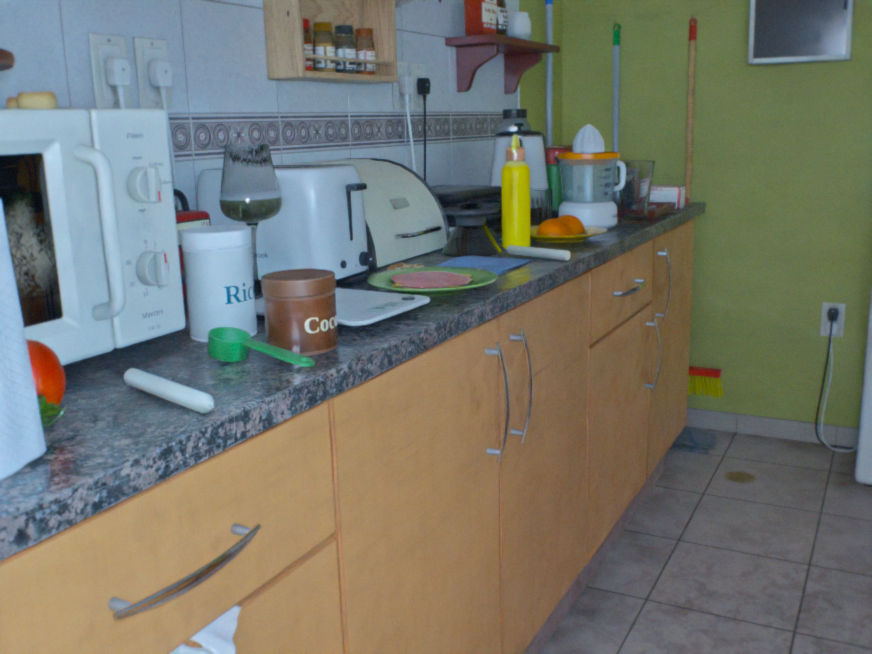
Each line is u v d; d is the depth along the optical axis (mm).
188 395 771
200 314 1017
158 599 697
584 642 1876
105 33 1335
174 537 751
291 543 906
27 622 623
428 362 1144
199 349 995
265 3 1647
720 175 2947
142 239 950
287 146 1757
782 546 2266
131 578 711
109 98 1344
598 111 3096
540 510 1578
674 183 3025
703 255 3031
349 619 1021
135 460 668
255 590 859
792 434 3006
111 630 695
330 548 972
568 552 1748
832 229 2817
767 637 1869
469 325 1180
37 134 822
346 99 1928
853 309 2839
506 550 1446
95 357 972
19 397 642
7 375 629
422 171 2260
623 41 3002
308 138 1816
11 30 1192
